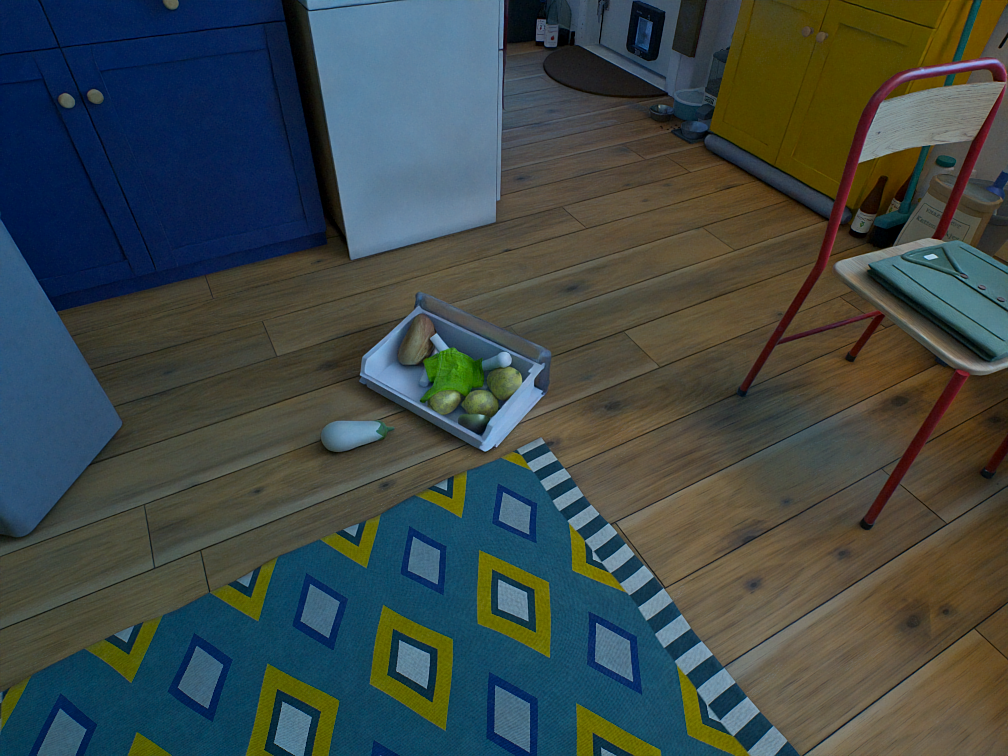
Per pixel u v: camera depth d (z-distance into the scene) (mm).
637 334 1910
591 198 2503
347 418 1643
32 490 1354
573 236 2298
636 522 1436
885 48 2054
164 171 1798
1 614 1253
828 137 2329
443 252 2206
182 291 2016
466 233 2298
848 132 2255
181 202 1873
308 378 1746
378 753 1086
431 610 1271
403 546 1370
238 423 1623
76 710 1124
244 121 1817
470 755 1087
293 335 1874
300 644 1217
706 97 2904
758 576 1346
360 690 1159
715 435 1628
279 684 1164
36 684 1151
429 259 2173
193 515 1425
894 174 2314
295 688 1159
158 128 1723
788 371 1807
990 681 1200
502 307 1991
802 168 2458
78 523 1404
